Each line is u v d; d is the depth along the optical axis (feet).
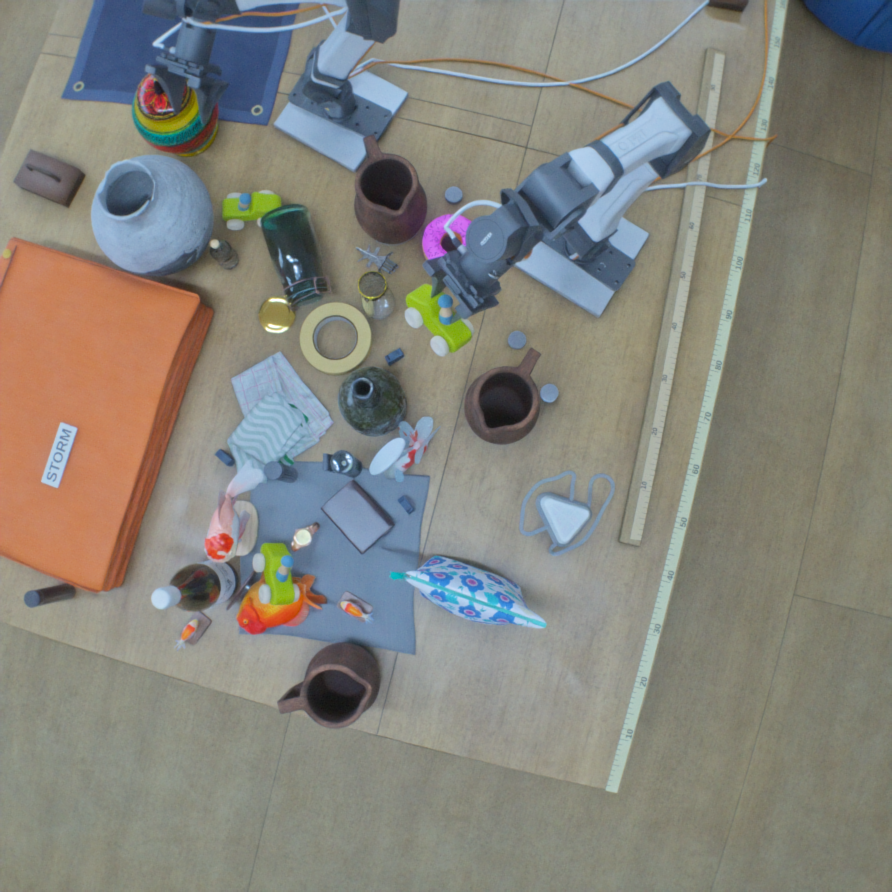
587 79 4.848
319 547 4.674
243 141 4.848
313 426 4.700
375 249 4.796
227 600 4.657
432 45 4.887
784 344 6.802
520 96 4.861
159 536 4.684
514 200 3.141
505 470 4.703
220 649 4.637
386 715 4.608
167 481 4.706
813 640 6.626
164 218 4.132
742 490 6.717
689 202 4.770
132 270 4.364
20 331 4.422
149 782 6.565
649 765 6.562
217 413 4.732
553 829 6.528
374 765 6.573
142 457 4.378
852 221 6.878
